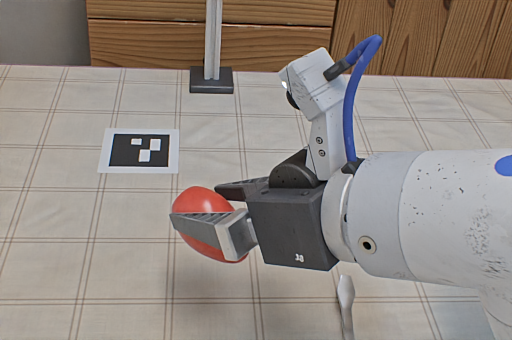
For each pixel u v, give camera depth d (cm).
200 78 87.9
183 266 61.1
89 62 175.0
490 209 31.7
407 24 118.0
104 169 72.1
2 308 55.5
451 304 59.7
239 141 78.5
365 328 56.7
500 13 118.2
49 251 61.4
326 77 38.6
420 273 35.8
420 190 34.6
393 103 88.7
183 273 60.4
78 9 165.5
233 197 52.3
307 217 39.5
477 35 120.6
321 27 117.4
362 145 79.8
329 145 39.2
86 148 75.1
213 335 54.9
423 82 94.3
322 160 40.0
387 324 57.3
